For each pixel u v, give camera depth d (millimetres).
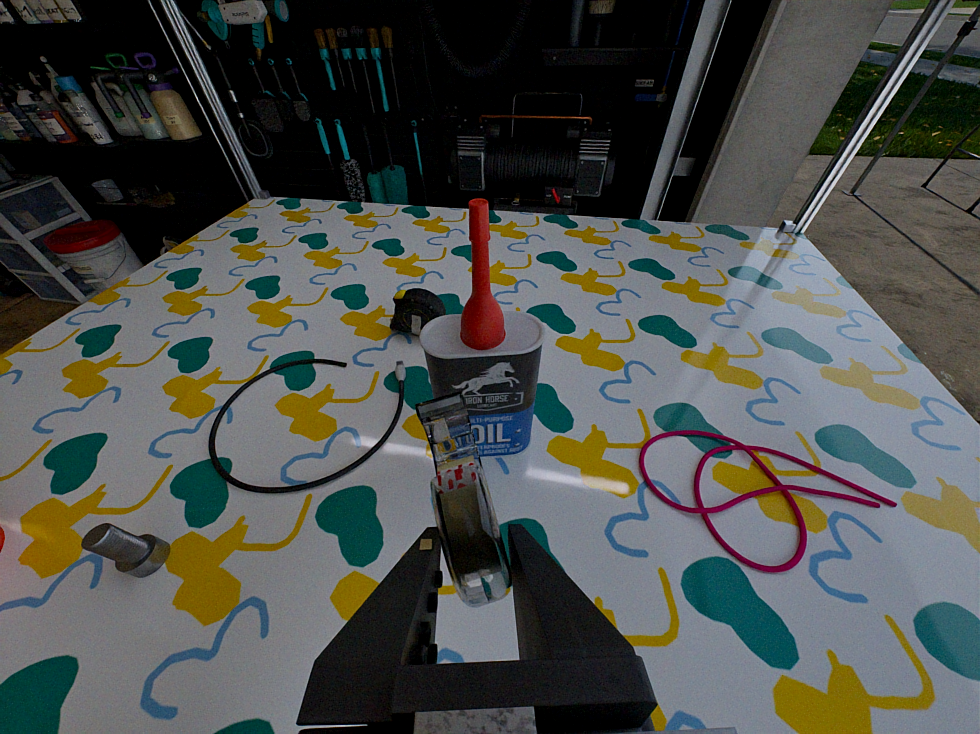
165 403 452
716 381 455
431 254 701
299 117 1469
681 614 286
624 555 317
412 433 412
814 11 714
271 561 320
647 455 385
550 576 114
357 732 81
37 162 1952
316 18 1270
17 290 2168
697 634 276
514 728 65
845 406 423
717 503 347
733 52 867
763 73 791
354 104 1442
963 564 305
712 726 242
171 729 247
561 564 313
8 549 333
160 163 1807
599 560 314
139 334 550
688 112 947
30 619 294
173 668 270
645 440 398
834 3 702
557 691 69
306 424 424
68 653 278
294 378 477
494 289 611
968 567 304
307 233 779
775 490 347
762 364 474
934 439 390
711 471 370
